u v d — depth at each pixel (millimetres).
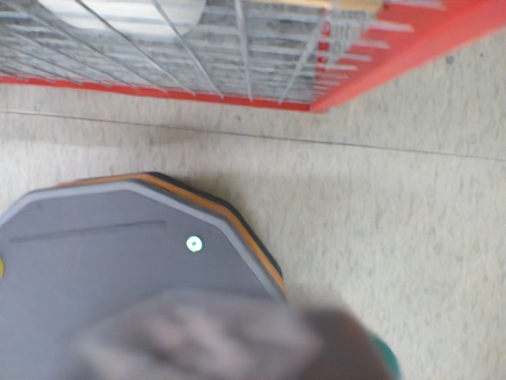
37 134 897
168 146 895
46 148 900
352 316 53
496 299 918
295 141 889
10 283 667
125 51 810
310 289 923
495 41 860
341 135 886
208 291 662
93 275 663
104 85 805
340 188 898
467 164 888
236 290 661
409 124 882
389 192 897
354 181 896
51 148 900
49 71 676
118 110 889
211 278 660
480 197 895
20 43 811
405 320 926
